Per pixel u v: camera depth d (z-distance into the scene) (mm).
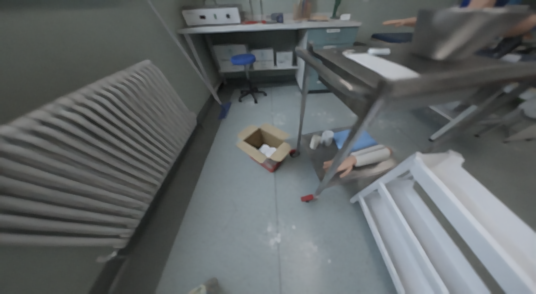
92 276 556
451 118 1117
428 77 249
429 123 1440
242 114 1633
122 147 631
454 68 352
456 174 435
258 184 984
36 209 382
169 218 830
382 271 645
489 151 1151
